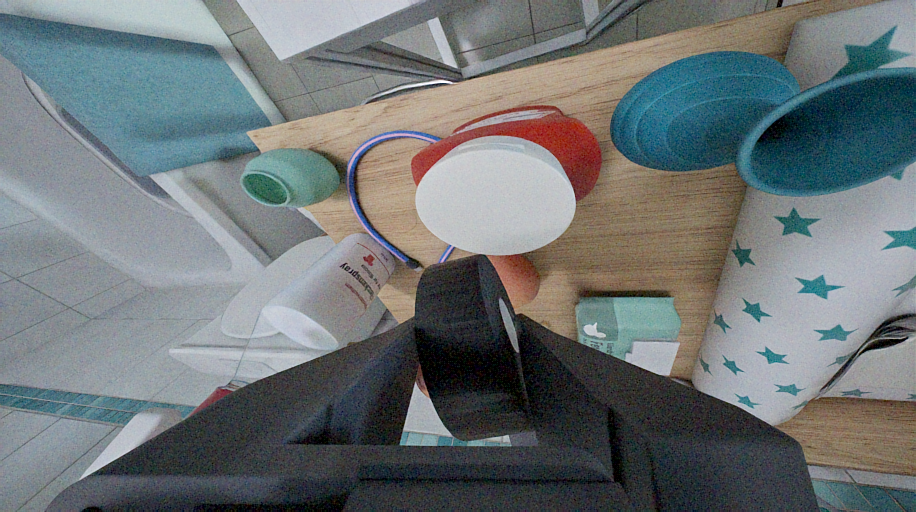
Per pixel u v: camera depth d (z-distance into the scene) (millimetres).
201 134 819
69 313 977
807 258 187
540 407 74
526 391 93
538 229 82
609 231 268
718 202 232
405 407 80
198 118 818
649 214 249
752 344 258
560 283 324
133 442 131
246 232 913
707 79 114
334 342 236
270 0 221
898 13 118
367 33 244
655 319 287
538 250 297
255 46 1013
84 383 697
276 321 228
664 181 228
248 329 569
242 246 884
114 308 1062
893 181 140
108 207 1060
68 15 629
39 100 894
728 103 108
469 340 82
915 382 291
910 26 116
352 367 56
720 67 113
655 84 128
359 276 273
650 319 288
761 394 284
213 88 873
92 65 635
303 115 1157
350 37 237
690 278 290
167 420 140
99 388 670
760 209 205
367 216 303
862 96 76
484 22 866
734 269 249
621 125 145
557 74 191
